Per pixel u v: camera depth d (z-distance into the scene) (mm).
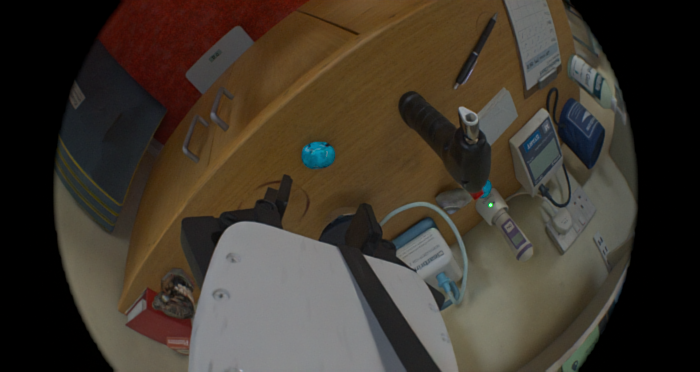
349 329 75
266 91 372
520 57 295
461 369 423
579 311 305
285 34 559
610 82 381
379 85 284
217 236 118
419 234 457
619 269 178
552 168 405
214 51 853
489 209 468
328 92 273
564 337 253
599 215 365
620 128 263
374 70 270
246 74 536
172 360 499
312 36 411
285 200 152
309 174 336
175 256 355
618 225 298
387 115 313
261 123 274
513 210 542
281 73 380
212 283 73
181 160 508
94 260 428
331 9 473
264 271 86
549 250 438
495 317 447
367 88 283
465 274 357
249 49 766
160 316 371
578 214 394
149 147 938
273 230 113
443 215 393
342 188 368
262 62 509
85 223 446
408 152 361
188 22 731
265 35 753
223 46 854
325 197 369
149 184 725
